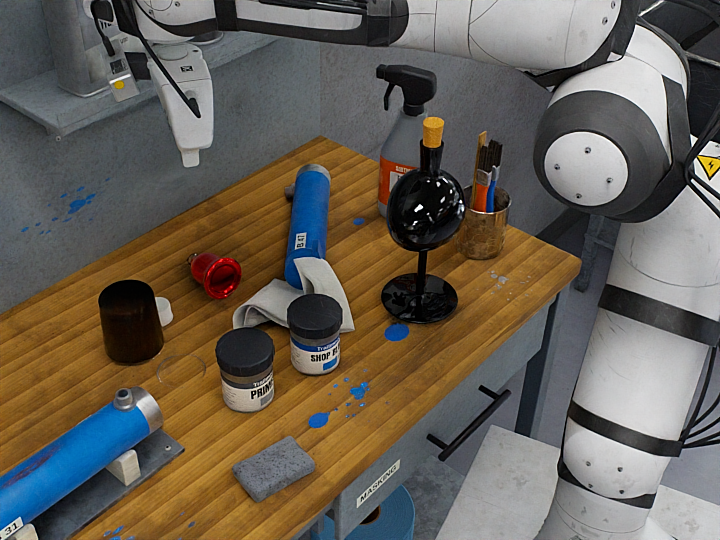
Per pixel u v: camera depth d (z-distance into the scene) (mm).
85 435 1067
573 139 725
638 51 781
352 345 1316
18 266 1341
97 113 1154
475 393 1380
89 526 1072
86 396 1229
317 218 1458
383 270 1450
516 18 743
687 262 803
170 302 1380
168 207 1530
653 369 873
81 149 1338
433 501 1936
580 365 2571
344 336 1331
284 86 1625
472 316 1370
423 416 1252
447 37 778
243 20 791
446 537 1229
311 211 1466
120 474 1101
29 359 1281
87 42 1144
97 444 1068
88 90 1178
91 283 1410
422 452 1317
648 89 749
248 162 1639
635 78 751
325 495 1120
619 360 886
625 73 754
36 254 1358
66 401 1222
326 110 1769
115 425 1086
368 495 1232
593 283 2851
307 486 1123
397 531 1629
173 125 936
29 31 1190
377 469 1219
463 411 1374
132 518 1082
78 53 1144
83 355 1289
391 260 1470
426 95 1403
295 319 1221
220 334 1328
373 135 1931
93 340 1313
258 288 1409
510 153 2480
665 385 877
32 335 1318
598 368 905
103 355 1290
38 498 1019
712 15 719
